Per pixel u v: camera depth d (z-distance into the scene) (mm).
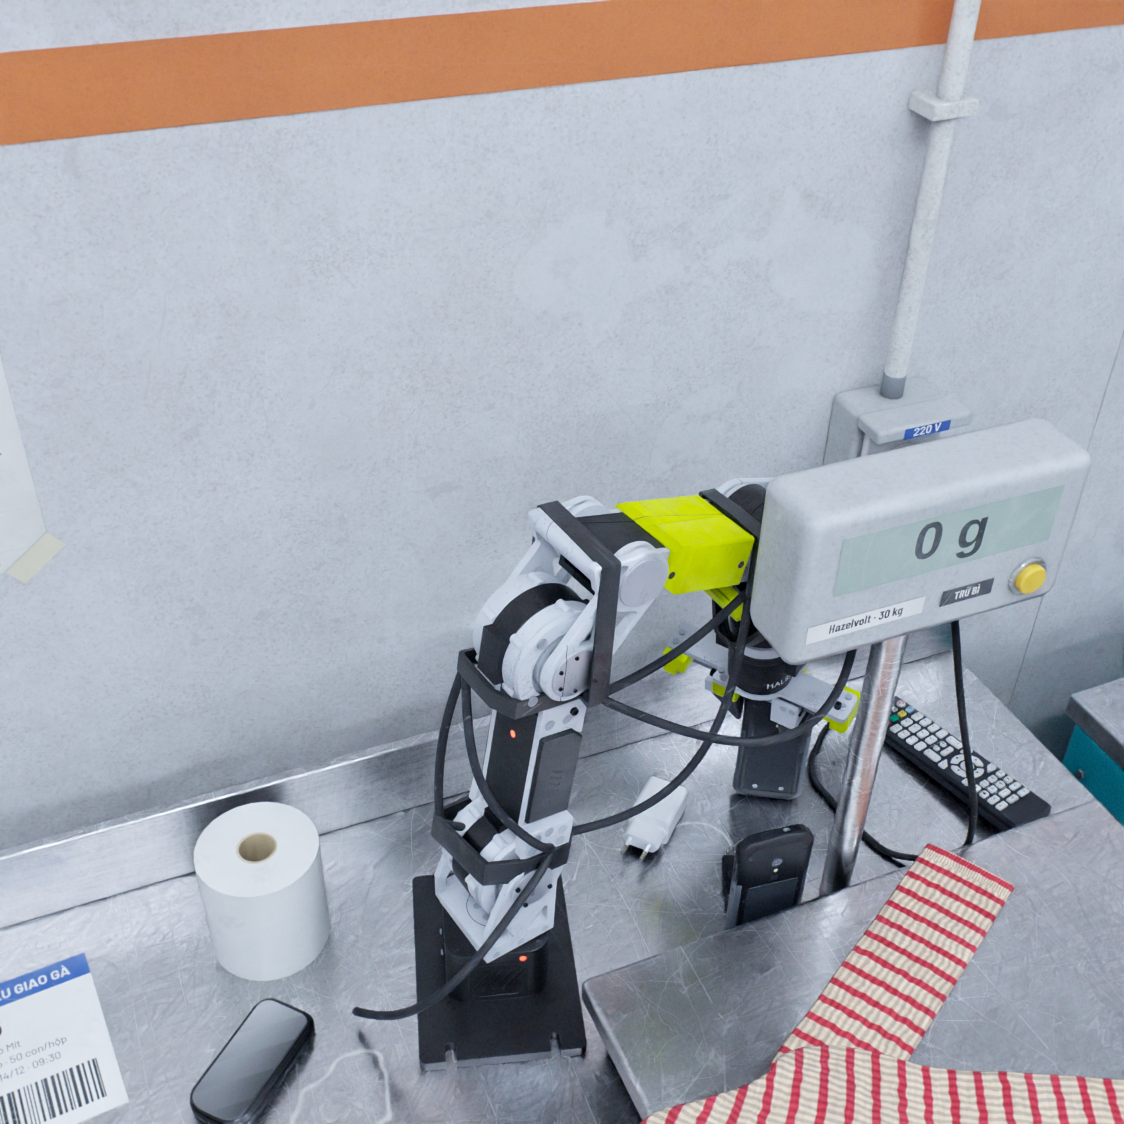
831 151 1090
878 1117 898
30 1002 1043
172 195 895
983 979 999
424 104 930
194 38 844
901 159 1123
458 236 998
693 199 1063
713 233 1089
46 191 861
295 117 899
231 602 1105
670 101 1005
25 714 1086
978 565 882
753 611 891
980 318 1268
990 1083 926
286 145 907
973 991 991
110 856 1101
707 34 985
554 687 876
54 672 1074
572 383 1118
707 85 1010
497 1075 1007
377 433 1068
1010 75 1119
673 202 1057
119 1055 1011
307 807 1161
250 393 1003
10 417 937
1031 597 931
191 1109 970
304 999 1054
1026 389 1352
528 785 939
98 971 1069
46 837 1075
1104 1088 926
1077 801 1249
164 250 914
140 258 911
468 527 1161
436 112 936
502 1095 994
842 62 1046
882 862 1183
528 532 1192
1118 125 1199
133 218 894
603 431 1161
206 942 1094
